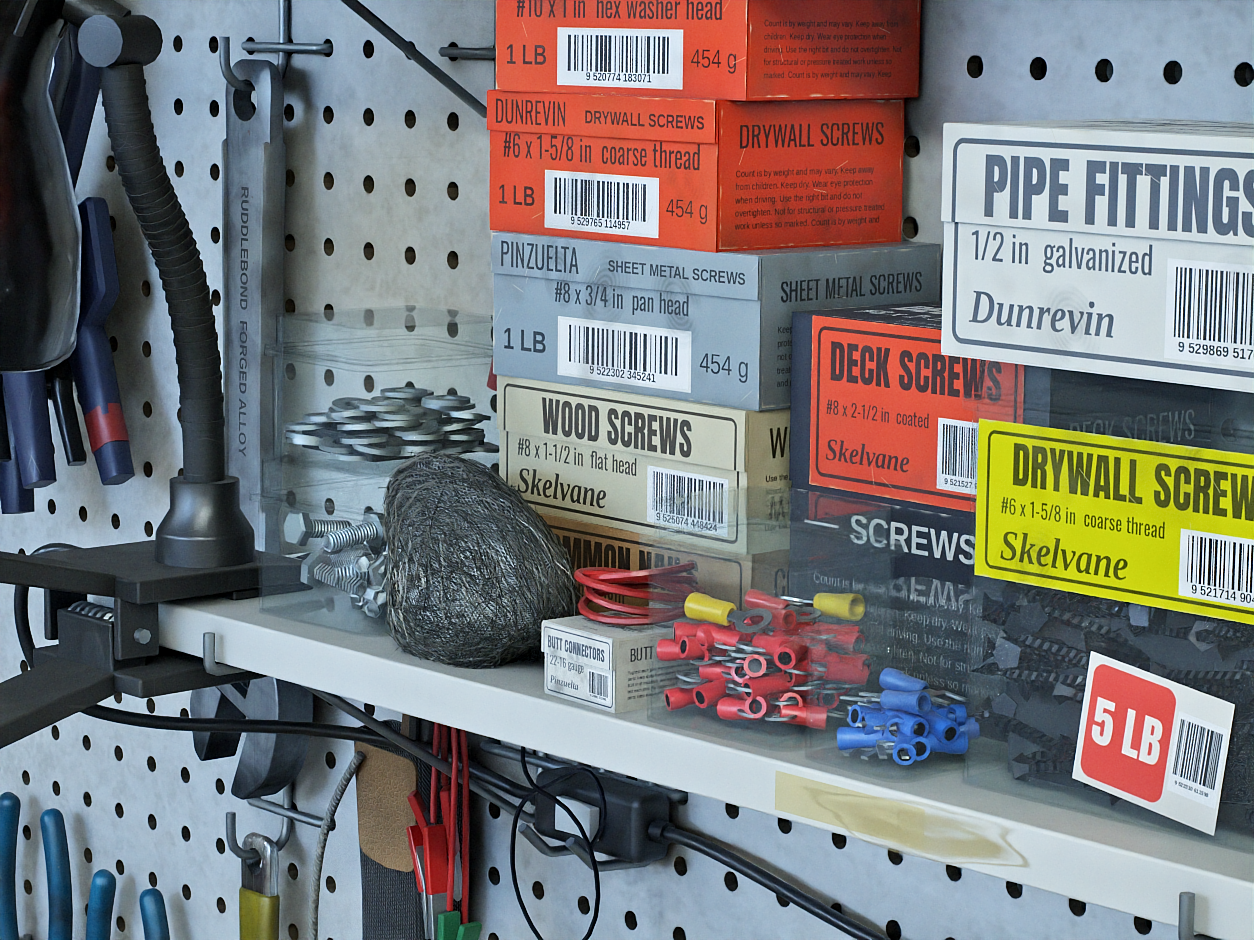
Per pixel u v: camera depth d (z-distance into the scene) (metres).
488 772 1.147
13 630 1.425
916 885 1.021
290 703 1.230
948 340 0.822
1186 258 0.760
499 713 0.949
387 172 1.192
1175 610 0.780
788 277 0.937
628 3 0.960
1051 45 0.948
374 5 1.189
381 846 1.186
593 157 0.978
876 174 0.978
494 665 0.981
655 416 0.964
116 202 1.331
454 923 1.130
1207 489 0.769
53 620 1.095
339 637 1.022
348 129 1.208
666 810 1.093
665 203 0.954
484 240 1.153
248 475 1.237
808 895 1.042
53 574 1.046
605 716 0.914
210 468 1.085
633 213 0.966
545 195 0.998
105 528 1.360
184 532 1.079
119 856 1.376
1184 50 0.911
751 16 0.927
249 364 1.231
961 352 0.819
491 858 1.183
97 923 1.363
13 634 1.425
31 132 1.038
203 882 1.329
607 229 0.976
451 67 1.159
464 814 1.126
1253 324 0.747
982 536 0.823
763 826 1.072
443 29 1.160
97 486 1.362
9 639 1.428
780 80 0.939
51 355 1.059
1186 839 0.784
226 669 1.056
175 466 1.316
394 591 0.989
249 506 1.238
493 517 0.961
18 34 1.022
